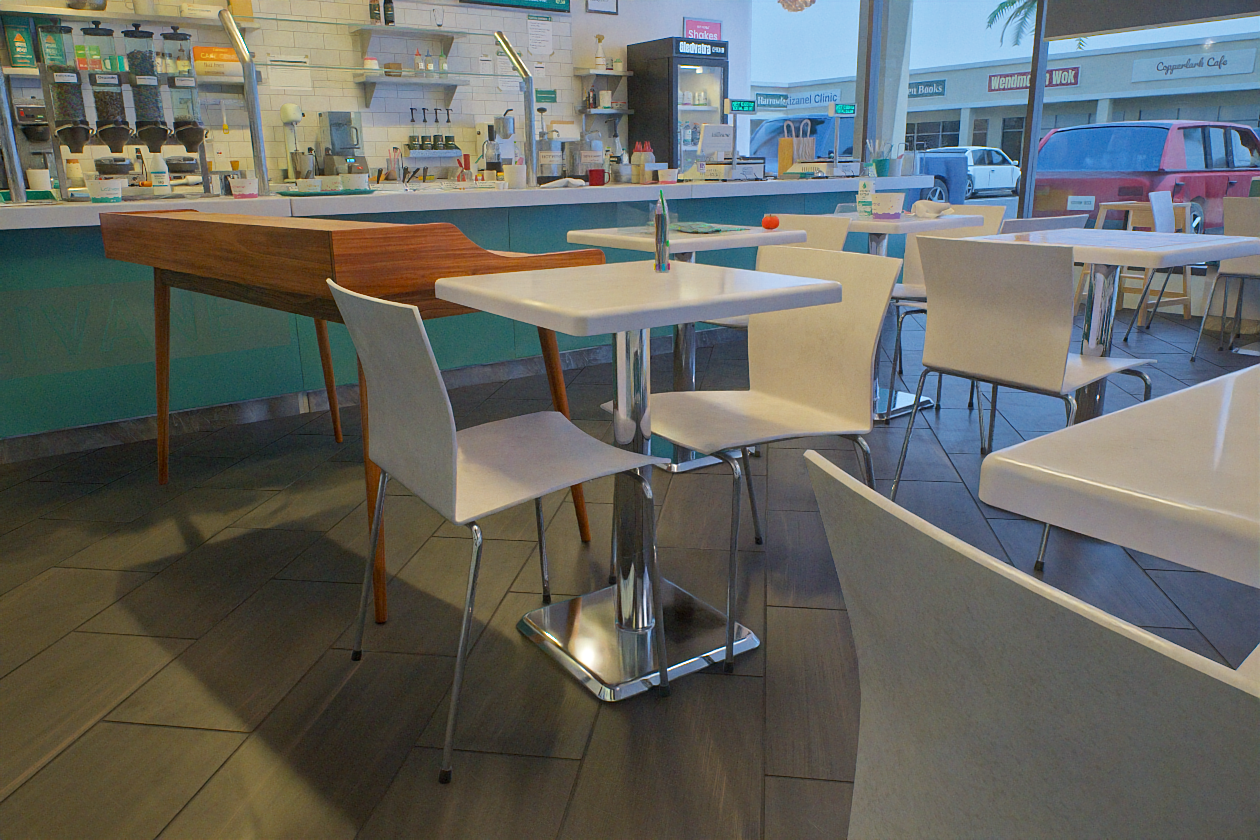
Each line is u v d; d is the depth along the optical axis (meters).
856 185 5.345
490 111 7.144
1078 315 5.868
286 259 1.927
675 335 3.122
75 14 5.256
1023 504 0.669
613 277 1.814
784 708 1.704
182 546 2.490
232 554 2.432
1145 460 0.670
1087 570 2.250
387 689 1.789
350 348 3.865
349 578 2.277
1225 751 0.368
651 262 2.078
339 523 2.632
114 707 1.745
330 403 3.335
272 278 1.993
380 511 1.842
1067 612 0.415
